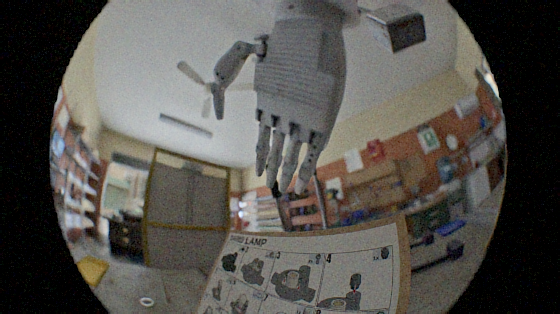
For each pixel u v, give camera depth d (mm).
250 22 1010
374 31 219
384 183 1892
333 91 78
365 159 2265
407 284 59
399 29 145
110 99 1092
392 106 2033
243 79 1726
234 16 908
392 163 1866
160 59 1071
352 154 2468
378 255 116
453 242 121
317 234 206
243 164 4448
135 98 1404
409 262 78
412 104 1718
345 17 59
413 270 192
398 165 1790
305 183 141
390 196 1758
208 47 1183
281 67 89
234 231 363
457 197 733
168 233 646
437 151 1279
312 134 110
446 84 1051
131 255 777
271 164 160
